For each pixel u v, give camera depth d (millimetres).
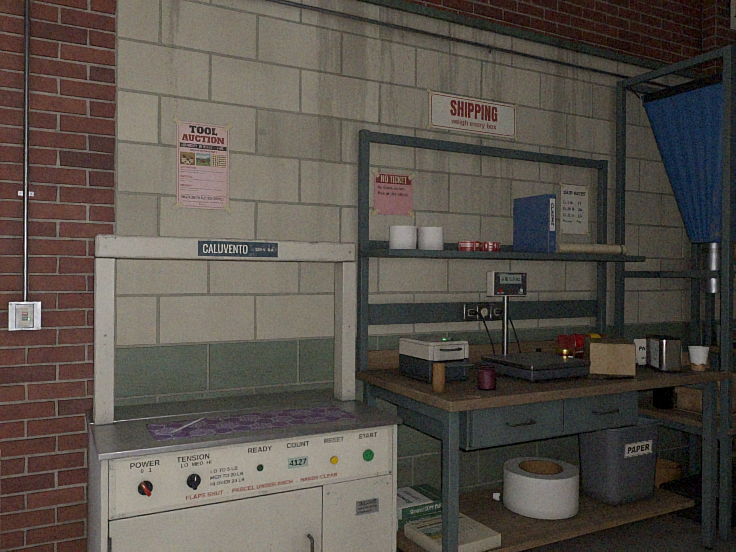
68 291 2359
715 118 3242
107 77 2414
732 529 3203
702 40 4231
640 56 3959
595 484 3052
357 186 2917
